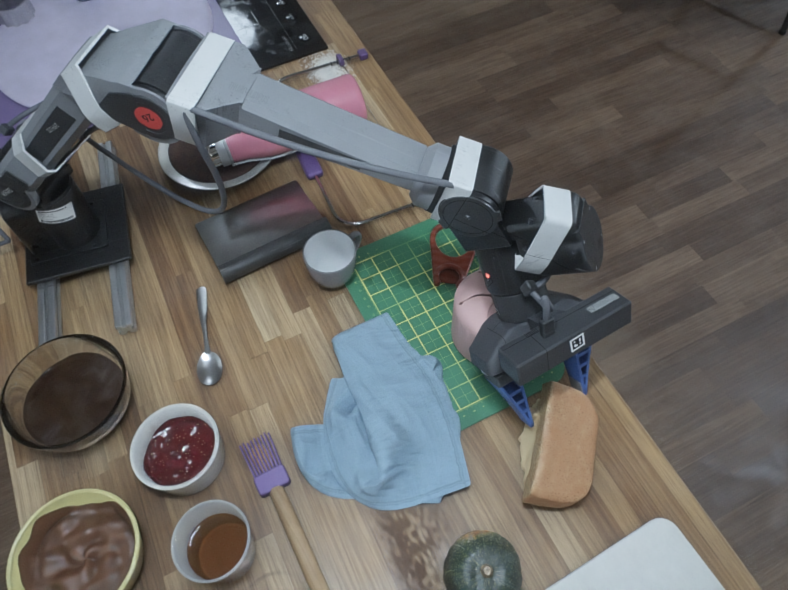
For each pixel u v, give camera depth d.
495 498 0.660
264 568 0.631
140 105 0.509
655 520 0.635
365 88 0.983
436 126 2.210
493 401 0.712
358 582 0.622
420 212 0.856
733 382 1.696
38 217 0.747
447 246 0.823
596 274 1.881
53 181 0.732
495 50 2.407
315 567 0.619
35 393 0.701
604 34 2.439
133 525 0.610
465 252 0.817
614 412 0.705
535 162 2.113
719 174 2.067
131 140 0.939
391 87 0.983
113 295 0.776
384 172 0.495
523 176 2.083
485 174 0.523
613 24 2.468
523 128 2.195
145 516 0.660
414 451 0.674
